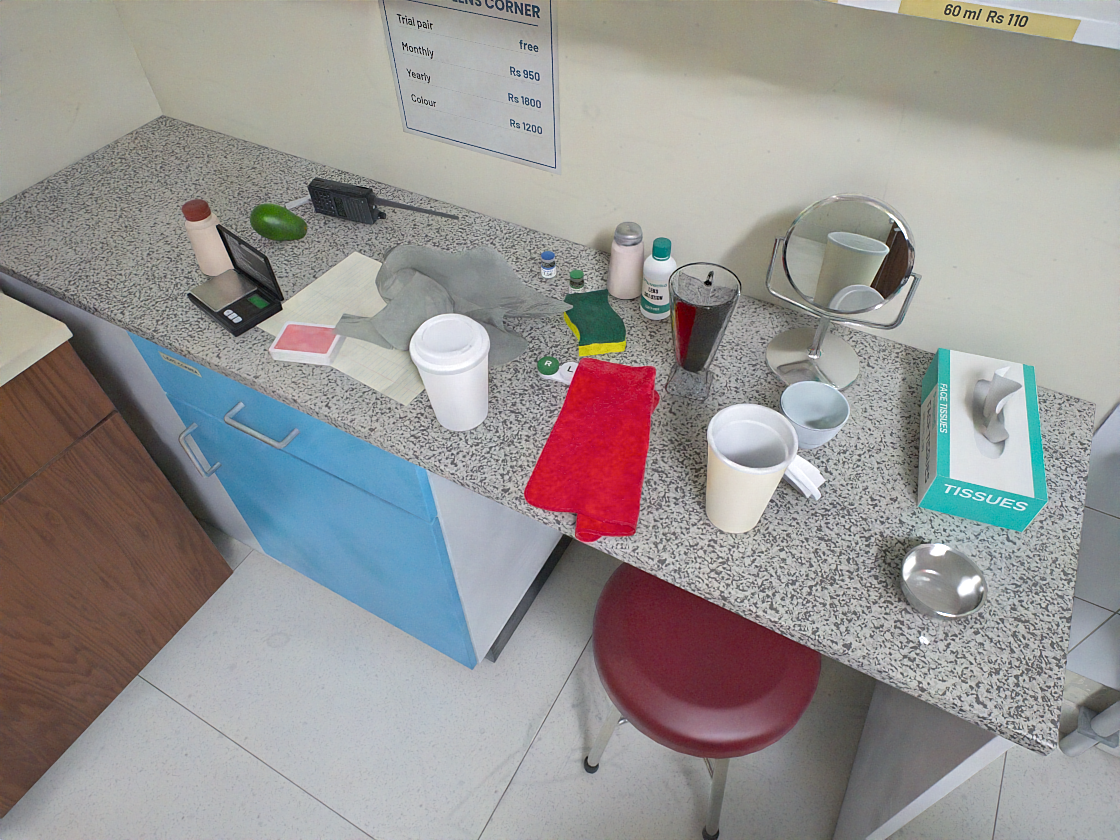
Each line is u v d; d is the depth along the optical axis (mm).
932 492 814
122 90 1433
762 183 962
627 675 1008
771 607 761
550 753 1413
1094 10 560
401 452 921
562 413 942
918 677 709
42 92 1311
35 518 1135
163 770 1411
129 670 1424
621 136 1020
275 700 1494
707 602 1070
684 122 959
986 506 802
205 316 1090
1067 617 746
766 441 784
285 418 1048
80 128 1390
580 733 1436
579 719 1454
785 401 881
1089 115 737
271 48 1240
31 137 1322
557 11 942
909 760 1015
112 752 1435
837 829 1293
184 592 1481
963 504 811
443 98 1128
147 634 1432
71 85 1349
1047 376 947
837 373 962
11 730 1235
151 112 1500
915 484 858
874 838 1065
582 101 1013
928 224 891
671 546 812
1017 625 741
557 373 986
